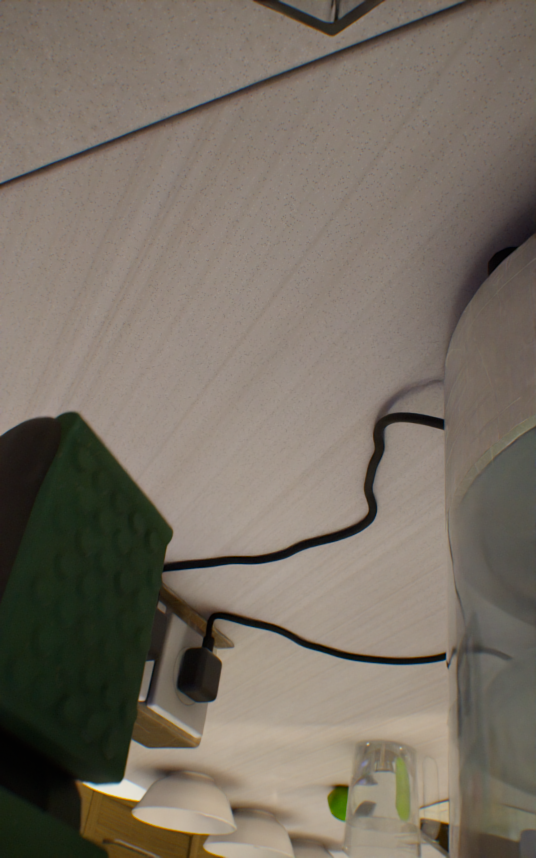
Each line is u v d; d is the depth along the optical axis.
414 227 0.366
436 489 0.532
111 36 0.312
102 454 0.093
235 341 0.442
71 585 0.083
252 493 0.564
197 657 0.693
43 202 0.381
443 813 1.206
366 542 0.599
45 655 0.076
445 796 1.144
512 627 0.683
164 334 0.444
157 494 0.581
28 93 0.336
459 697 0.829
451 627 0.698
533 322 0.308
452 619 0.685
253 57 0.312
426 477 0.523
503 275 0.341
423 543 0.590
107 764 0.082
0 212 0.389
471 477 0.317
